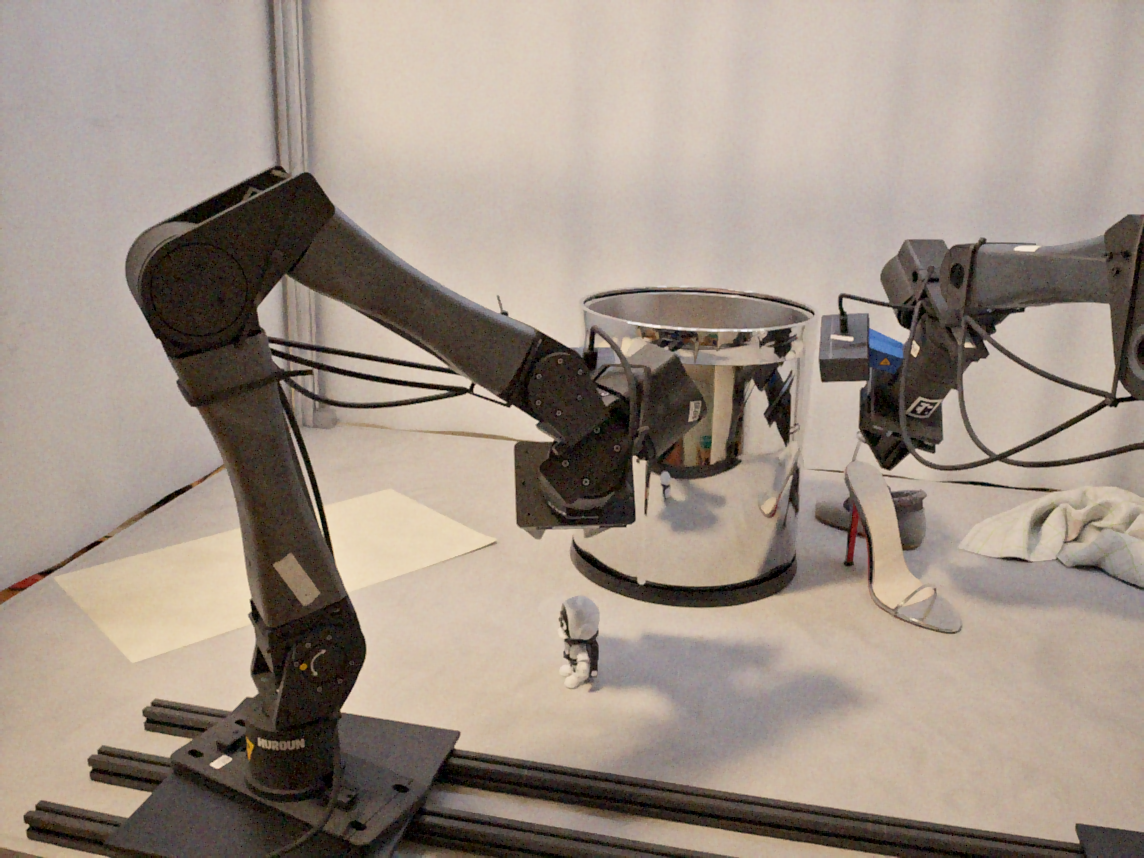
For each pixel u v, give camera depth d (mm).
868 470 1160
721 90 1399
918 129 1363
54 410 1113
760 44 1380
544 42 1436
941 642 1023
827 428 1498
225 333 595
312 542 664
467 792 779
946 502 1400
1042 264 768
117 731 839
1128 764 831
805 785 798
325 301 1624
